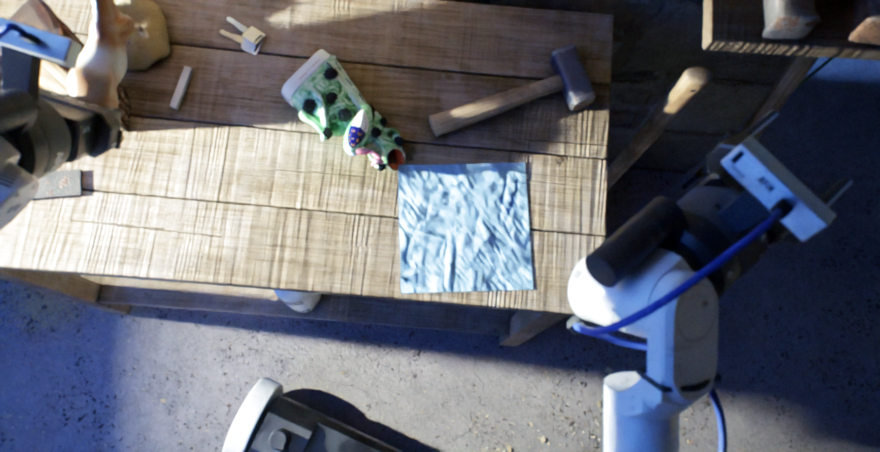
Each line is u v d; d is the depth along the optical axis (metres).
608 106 1.213
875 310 1.964
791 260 1.988
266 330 1.905
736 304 1.956
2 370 1.867
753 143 0.627
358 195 1.166
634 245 0.645
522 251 1.151
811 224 0.609
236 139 1.182
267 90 1.203
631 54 1.431
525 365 1.903
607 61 1.232
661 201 0.673
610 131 1.802
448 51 1.228
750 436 1.880
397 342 1.907
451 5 1.248
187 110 1.190
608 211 2.006
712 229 0.671
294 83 1.144
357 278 1.135
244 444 1.656
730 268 0.670
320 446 1.658
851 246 2.002
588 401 1.887
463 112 1.173
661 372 0.627
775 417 1.893
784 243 1.999
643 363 1.914
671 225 0.664
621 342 0.715
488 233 1.156
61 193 1.148
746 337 1.937
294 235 1.148
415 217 1.159
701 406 1.893
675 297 0.575
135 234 1.141
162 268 1.130
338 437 1.663
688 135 1.790
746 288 1.967
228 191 1.161
